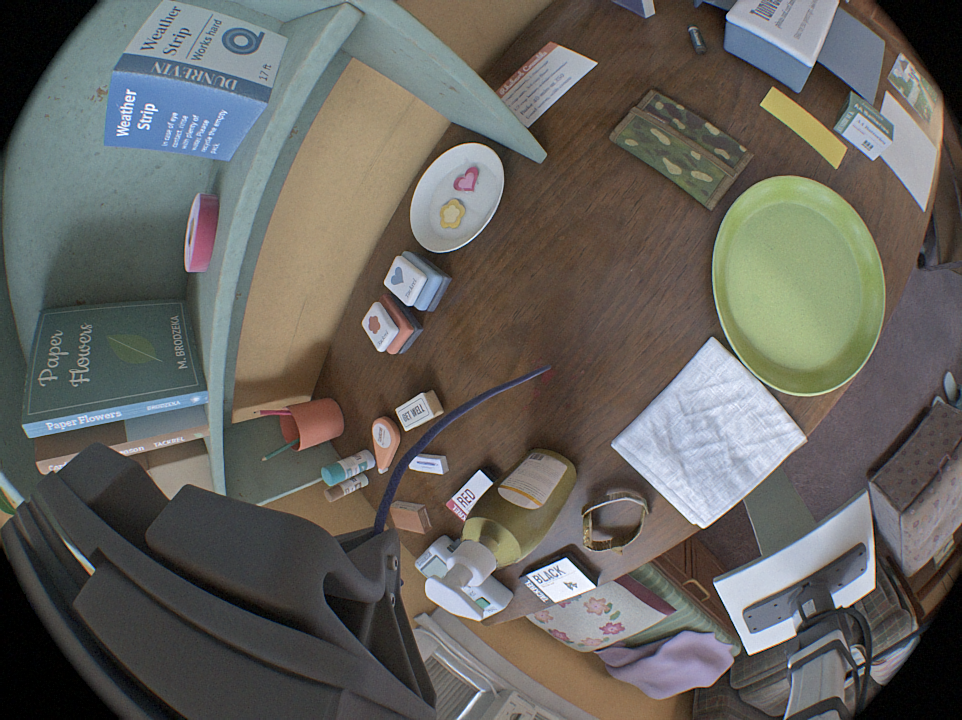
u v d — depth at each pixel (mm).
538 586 359
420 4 214
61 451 80
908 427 392
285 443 512
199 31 61
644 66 238
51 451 70
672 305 274
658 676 469
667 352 281
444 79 184
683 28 196
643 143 250
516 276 353
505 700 421
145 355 176
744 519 792
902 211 103
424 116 368
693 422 268
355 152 343
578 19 257
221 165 173
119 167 110
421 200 391
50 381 77
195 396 199
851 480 549
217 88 89
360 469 489
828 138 144
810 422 202
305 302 469
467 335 393
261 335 437
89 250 121
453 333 403
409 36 124
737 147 204
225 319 184
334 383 550
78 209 90
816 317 191
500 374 375
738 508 808
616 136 262
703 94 214
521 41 303
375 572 55
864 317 154
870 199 131
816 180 169
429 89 238
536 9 292
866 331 151
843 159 141
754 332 229
